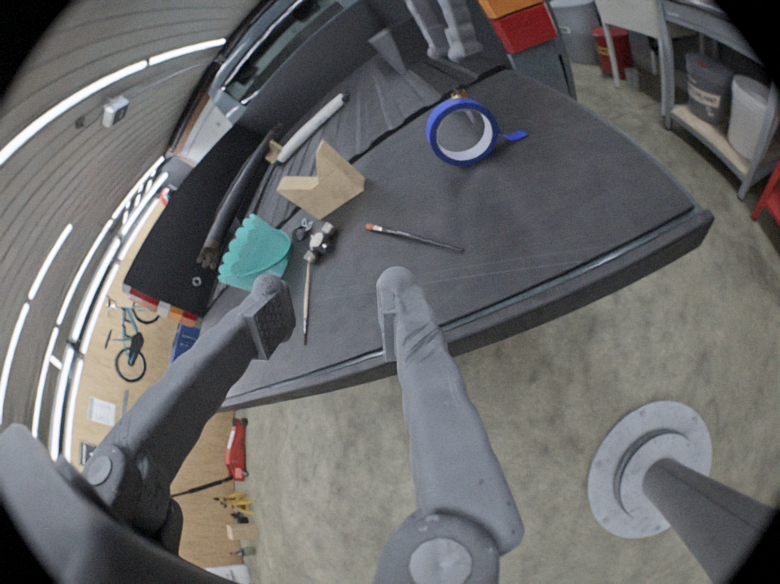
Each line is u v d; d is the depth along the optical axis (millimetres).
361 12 1141
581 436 705
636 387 630
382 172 467
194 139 4115
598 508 504
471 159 316
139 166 3107
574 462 677
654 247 146
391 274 120
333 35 1298
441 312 272
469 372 1111
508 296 231
